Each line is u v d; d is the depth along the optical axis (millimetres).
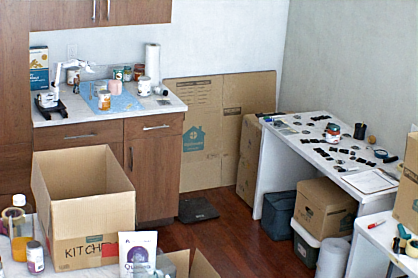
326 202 3825
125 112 3852
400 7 3670
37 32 4052
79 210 2269
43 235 2532
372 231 3122
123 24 3944
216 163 4938
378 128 4011
